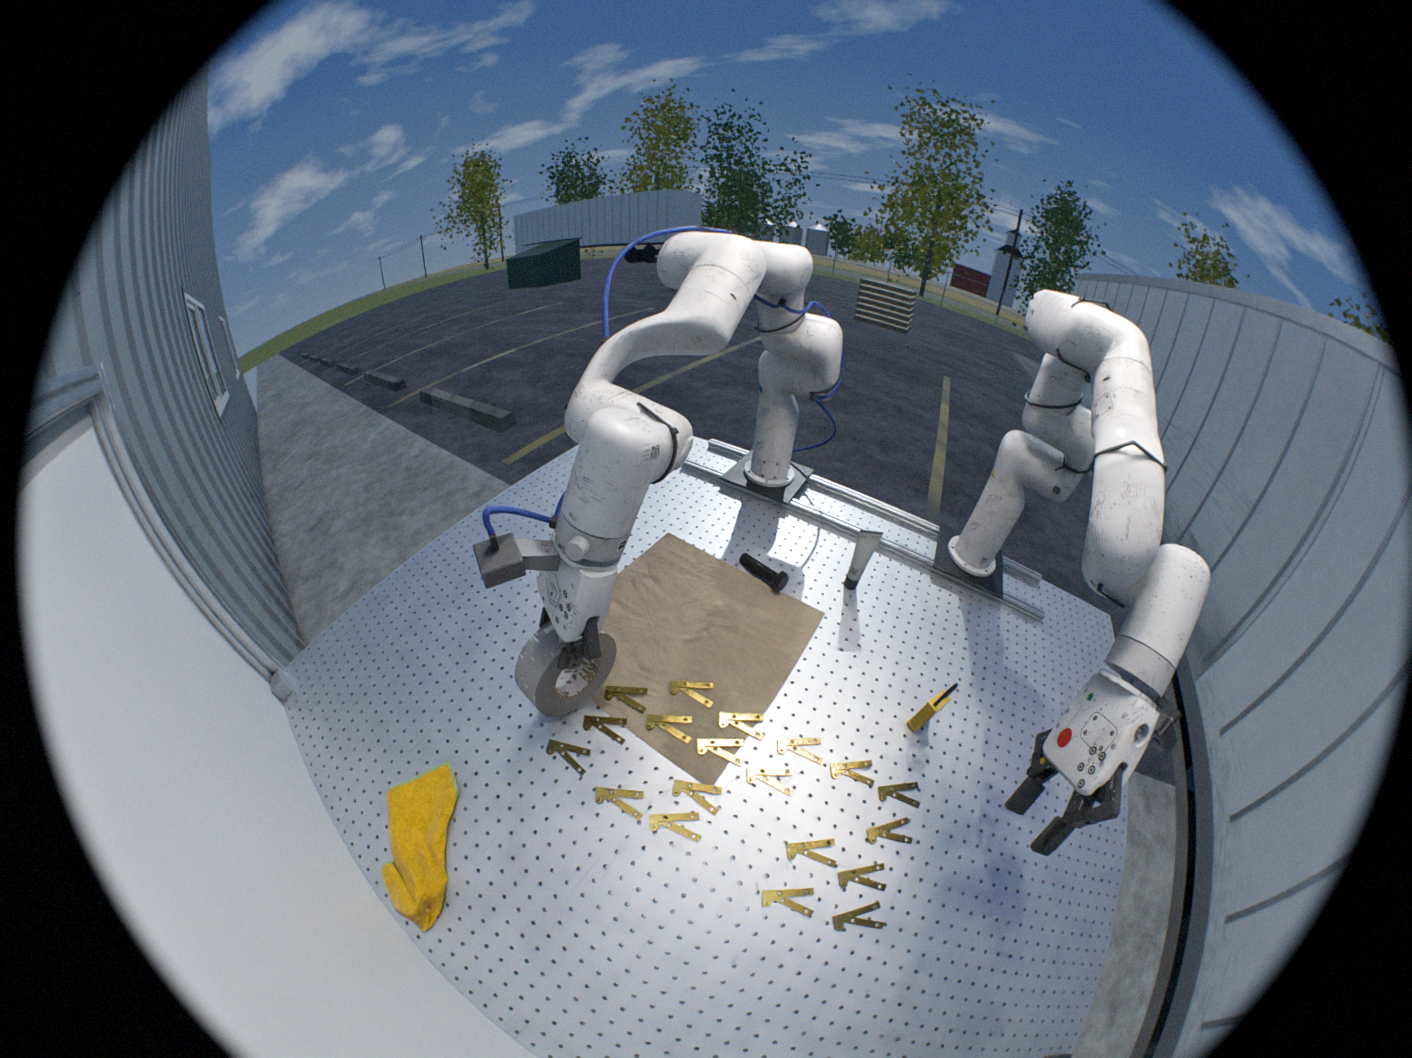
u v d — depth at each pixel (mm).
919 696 581
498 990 227
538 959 274
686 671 604
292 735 383
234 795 149
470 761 454
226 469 1166
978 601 739
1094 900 267
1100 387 282
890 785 470
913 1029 203
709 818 442
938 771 484
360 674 512
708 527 858
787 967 295
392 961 173
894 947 302
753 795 468
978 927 298
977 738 519
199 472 705
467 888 322
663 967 292
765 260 421
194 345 819
